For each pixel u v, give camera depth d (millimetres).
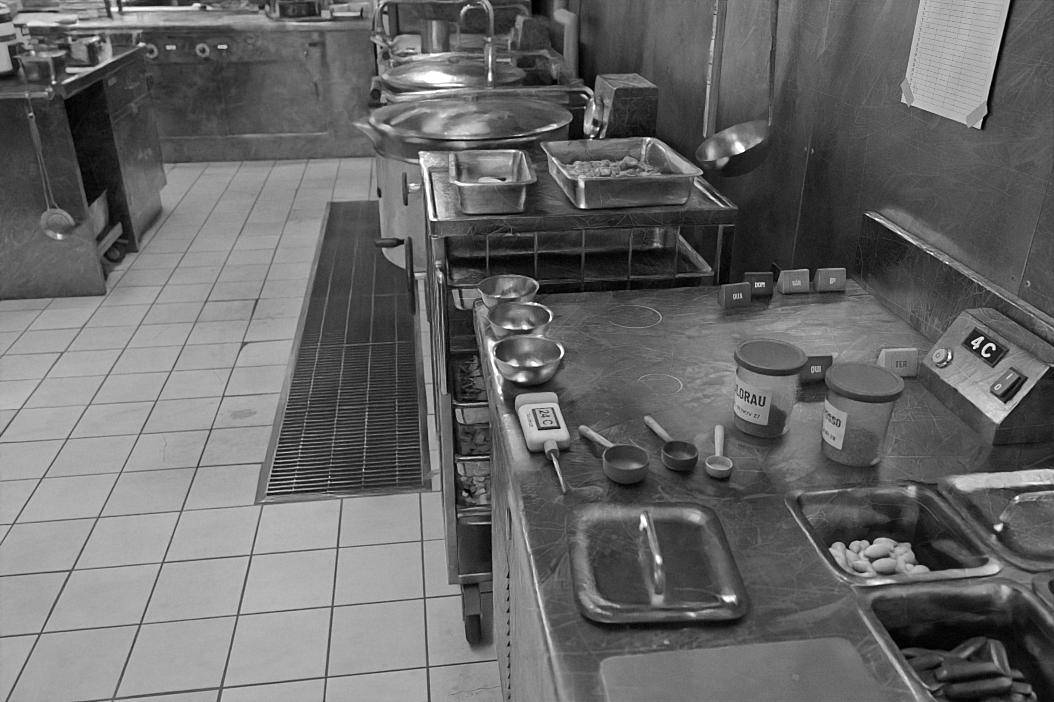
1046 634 788
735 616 781
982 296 1191
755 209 2010
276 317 3612
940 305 1287
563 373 1222
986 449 1045
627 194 1642
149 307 3705
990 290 1174
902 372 1209
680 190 1657
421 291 3869
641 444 1055
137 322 3565
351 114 5899
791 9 1767
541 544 885
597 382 1198
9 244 3669
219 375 3148
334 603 2092
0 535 2325
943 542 935
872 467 1011
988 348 1095
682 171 1726
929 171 1334
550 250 1971
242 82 5745
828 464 1016
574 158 1896
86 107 3994
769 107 1759
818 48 1664
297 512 2415
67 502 2457
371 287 3931
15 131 3479
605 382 1198
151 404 2959
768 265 1956
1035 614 802
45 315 3628
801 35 1730
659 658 728
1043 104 1088
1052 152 1078
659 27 2673
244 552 2262
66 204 3628
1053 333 1062
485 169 1812
